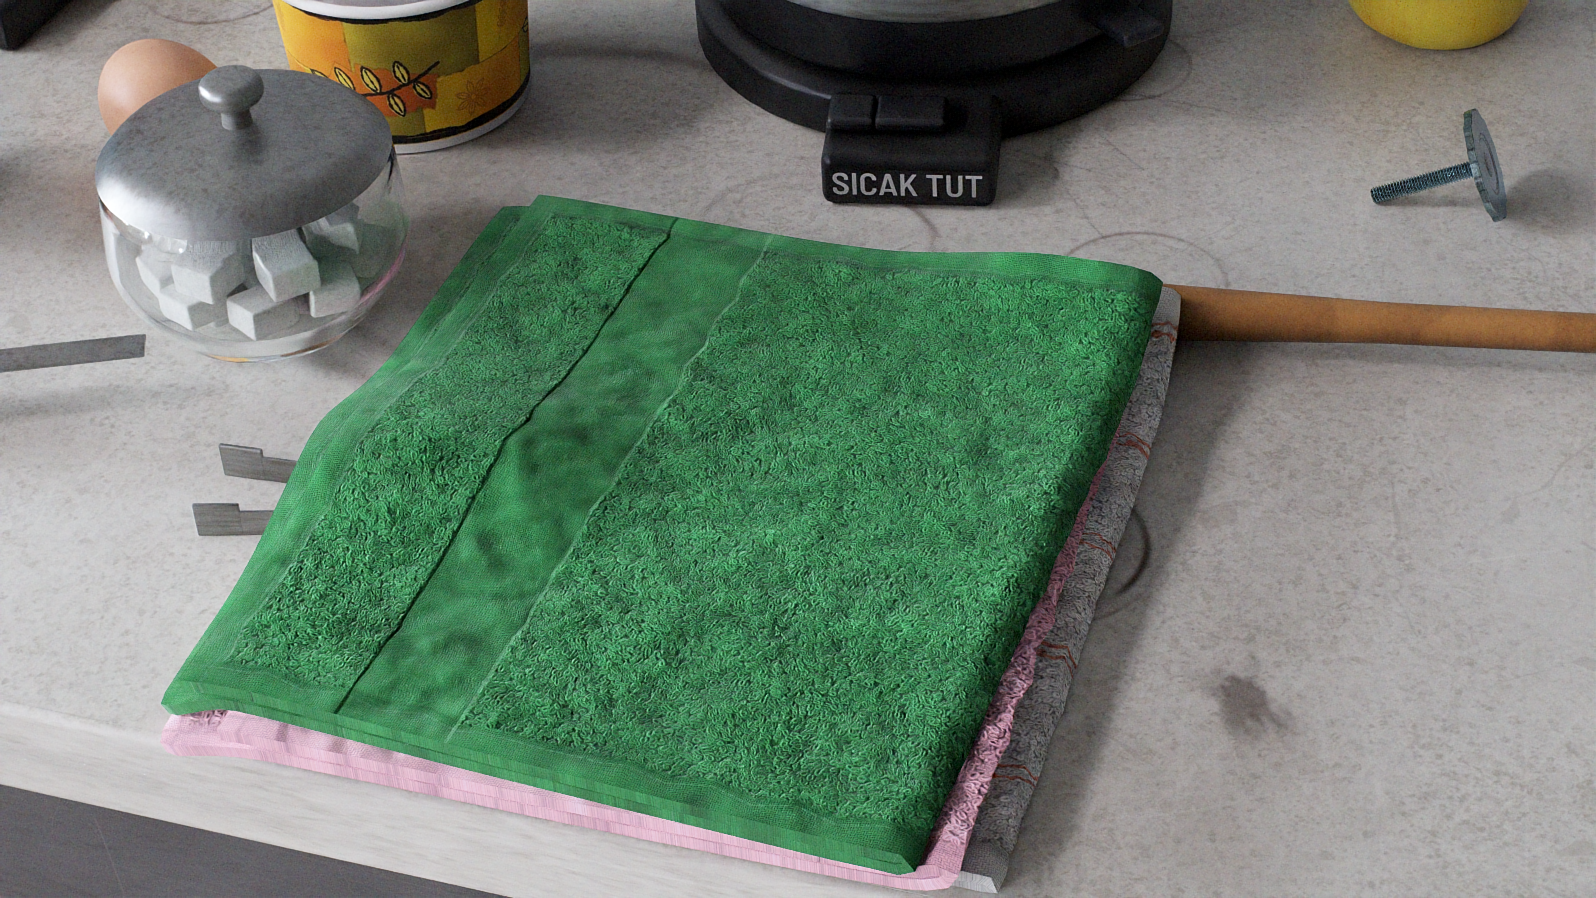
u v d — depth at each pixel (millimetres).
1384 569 869
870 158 1007
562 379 910
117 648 866
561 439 881
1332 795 801
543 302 945
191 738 825
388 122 1046
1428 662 838
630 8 1124
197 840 879
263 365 965
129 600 881
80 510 914
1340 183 1018
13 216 1036
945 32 1018
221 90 930
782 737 794
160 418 947
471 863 826
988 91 1033
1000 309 925
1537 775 803
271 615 839
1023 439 883
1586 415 918
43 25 1133
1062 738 822
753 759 788
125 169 936
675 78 1085
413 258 1007
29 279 1007
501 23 1042
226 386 958
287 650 827
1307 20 1098
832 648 819
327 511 866
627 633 827
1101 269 922
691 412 899
